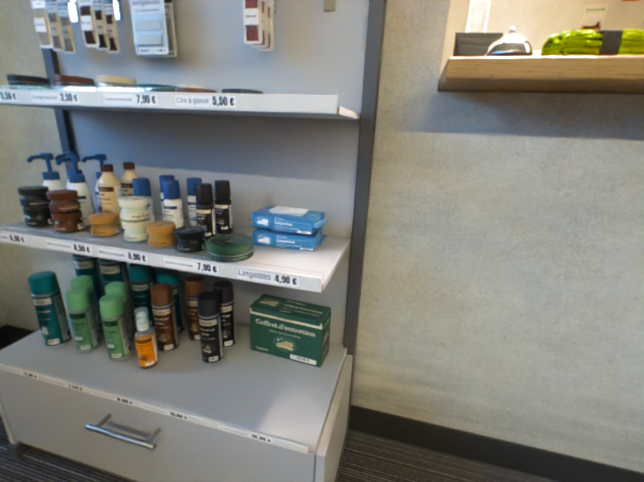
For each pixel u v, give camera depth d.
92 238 0.726
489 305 0.801
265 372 0.786
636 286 0.708
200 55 0.763
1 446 0.922
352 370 0.907
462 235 0.768
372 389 0.963
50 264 1.147
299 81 0.726
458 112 0.694
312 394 0.726
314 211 0.748
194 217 0.794
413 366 0.906
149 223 0.691
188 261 0.603
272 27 0.678
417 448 0.969
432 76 0.686
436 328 0.855
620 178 0.658
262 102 0.531
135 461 0.770
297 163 0.783
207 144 0.826
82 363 0.789
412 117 0.719
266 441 0.628
